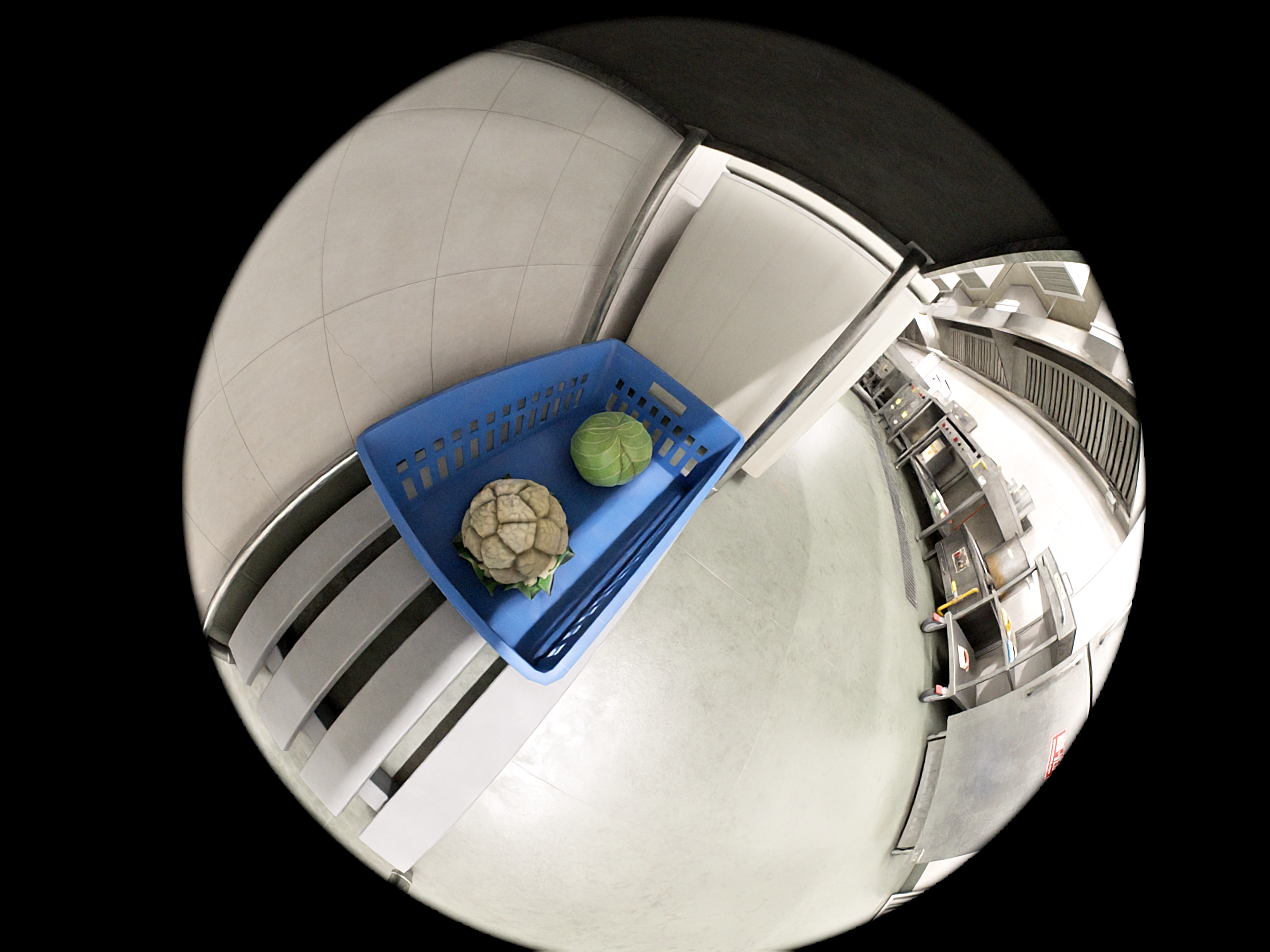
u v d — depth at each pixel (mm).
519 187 265
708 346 746
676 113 230
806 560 928
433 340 387
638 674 505
